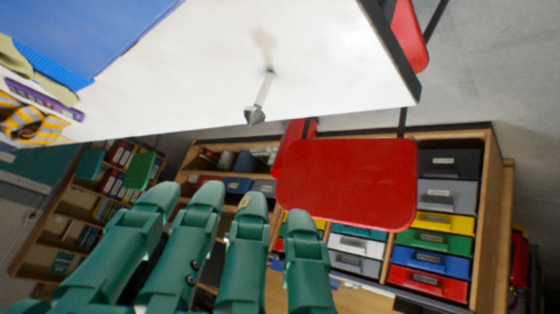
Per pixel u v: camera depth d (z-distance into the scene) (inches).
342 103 13.73
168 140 136.35
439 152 58.59
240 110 17.65
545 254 117.05
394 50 10.41
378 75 11.29
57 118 33.19
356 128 74.70
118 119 26.95
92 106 25.84
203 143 117.87
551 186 70.65
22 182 111.18
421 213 55.36
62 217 129.90
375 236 58.63
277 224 74.85
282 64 12.50
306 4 9.37
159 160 158.00
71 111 27.85
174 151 150.96
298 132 71.59
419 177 64.52
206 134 113.06
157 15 10.71
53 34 14.40
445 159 57.23
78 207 141.17
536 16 36.56
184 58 14.39
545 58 41.24
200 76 15.49
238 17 10.80
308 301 3.24
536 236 102.72
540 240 104.98
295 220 4.80
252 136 100.24
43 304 2.85
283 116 16.67
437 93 54.19
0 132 49.73
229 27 11.43
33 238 122.28
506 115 53.69
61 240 130.61
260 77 13.88
